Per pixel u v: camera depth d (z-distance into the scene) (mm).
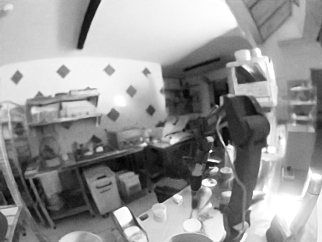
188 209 497
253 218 338
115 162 2369
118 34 1491
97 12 958
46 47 1222
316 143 1975
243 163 244
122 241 346
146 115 2774
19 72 1233
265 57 738
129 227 362
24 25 628
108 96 2256
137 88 2619
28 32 763
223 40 1789
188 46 2087
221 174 673
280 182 467
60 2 624
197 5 999
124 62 2408
